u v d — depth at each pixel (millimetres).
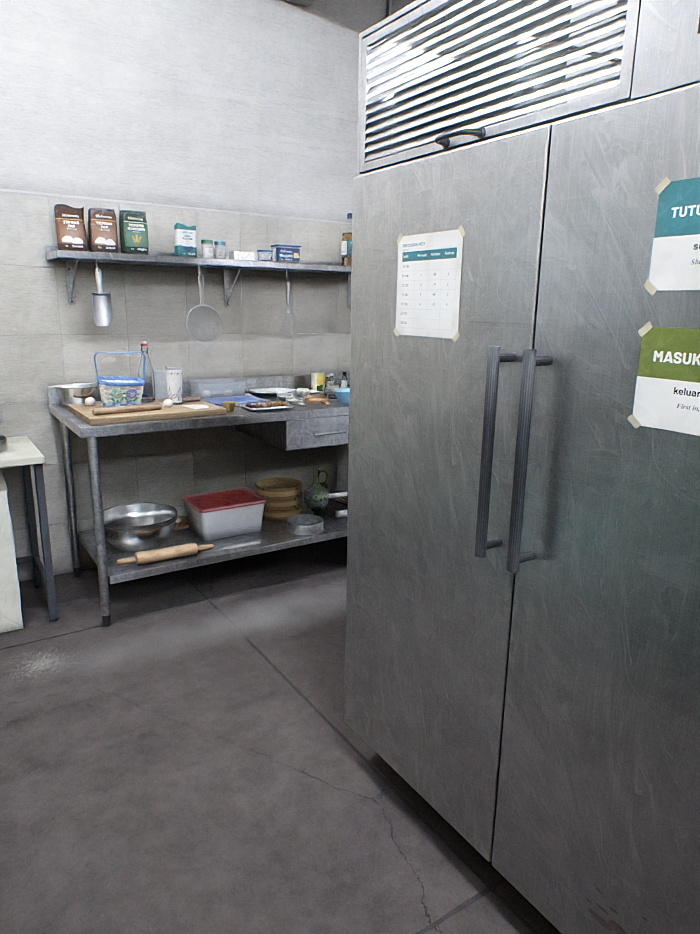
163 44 3017
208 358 3441
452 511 1408
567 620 1178
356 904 1492
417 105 1466
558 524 1169
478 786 1442
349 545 1783
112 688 2308
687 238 917
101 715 2156
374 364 1586
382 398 1575
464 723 1458
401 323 1478
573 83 1055
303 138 3476
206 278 3347
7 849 1625
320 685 2348
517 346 1201
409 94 1390
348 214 3534
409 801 1805
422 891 1528
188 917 1454
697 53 889
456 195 1287
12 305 2903
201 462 3542
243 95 3261
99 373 3162
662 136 930
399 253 1454
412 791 1843
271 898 1504
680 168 914
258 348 3582
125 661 2482
